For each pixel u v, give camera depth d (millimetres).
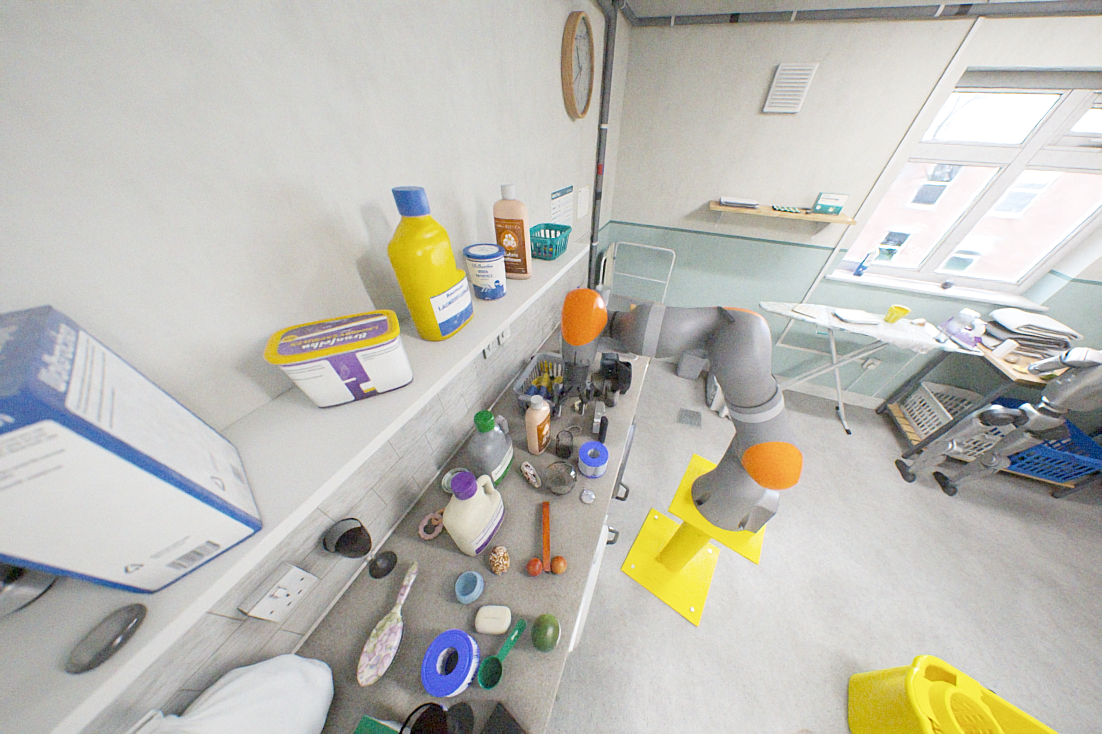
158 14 319
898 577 1625
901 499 1981
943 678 1062
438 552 835
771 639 1408
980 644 1418
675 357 3011
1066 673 1349
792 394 2752
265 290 465
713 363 659
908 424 2331
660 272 2538
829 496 1980
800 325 2419
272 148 430
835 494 1993
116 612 276
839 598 1542
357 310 614
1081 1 1203
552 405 1136
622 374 1257
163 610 292
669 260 2451
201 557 316
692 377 2834
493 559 793
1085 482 1906
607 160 1933
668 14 1631
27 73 266
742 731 1188
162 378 389
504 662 669
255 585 557
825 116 1669
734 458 986
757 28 1557
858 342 2350
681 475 2063
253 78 395
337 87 484
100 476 234
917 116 1551
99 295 330
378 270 635
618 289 2770
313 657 665
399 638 668
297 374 437
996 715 1009
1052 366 1477
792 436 778
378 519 814
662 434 2336
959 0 1317
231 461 390
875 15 1388
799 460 789
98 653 256
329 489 406
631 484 1998
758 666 1335
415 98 612
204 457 336
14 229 279
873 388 2537
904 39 1427
